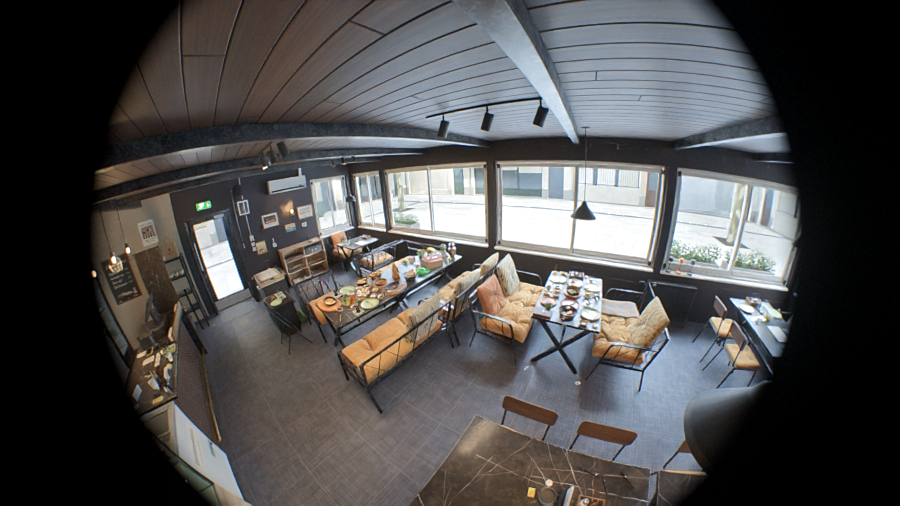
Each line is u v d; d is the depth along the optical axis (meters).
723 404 0.213
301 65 0.545
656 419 1.306
